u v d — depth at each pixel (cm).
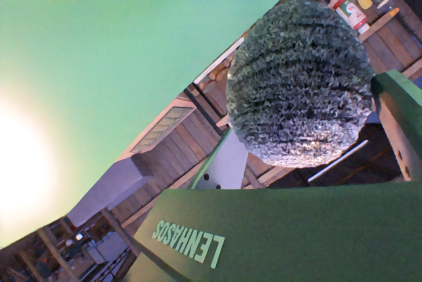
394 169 179.2
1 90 14.2
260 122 6.3
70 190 49.4
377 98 5.5
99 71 21.5
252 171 185.9
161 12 20.4
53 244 265.2
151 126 80.3
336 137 5.8
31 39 12.9
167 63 31.2
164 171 212.2
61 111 22.2
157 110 46.9
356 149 254.9
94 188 125.3
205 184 8.0
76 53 17.1
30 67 14.7
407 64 136.4
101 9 15.1
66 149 30.6
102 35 17.6
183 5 21.7
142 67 27.2
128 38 20.4
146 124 49.8
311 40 5.3
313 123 5.9
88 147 36.2
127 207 236.9
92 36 16.8
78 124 27.3
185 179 202.7
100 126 32.9
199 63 40.1
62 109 22.1
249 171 177.3
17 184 27.5
